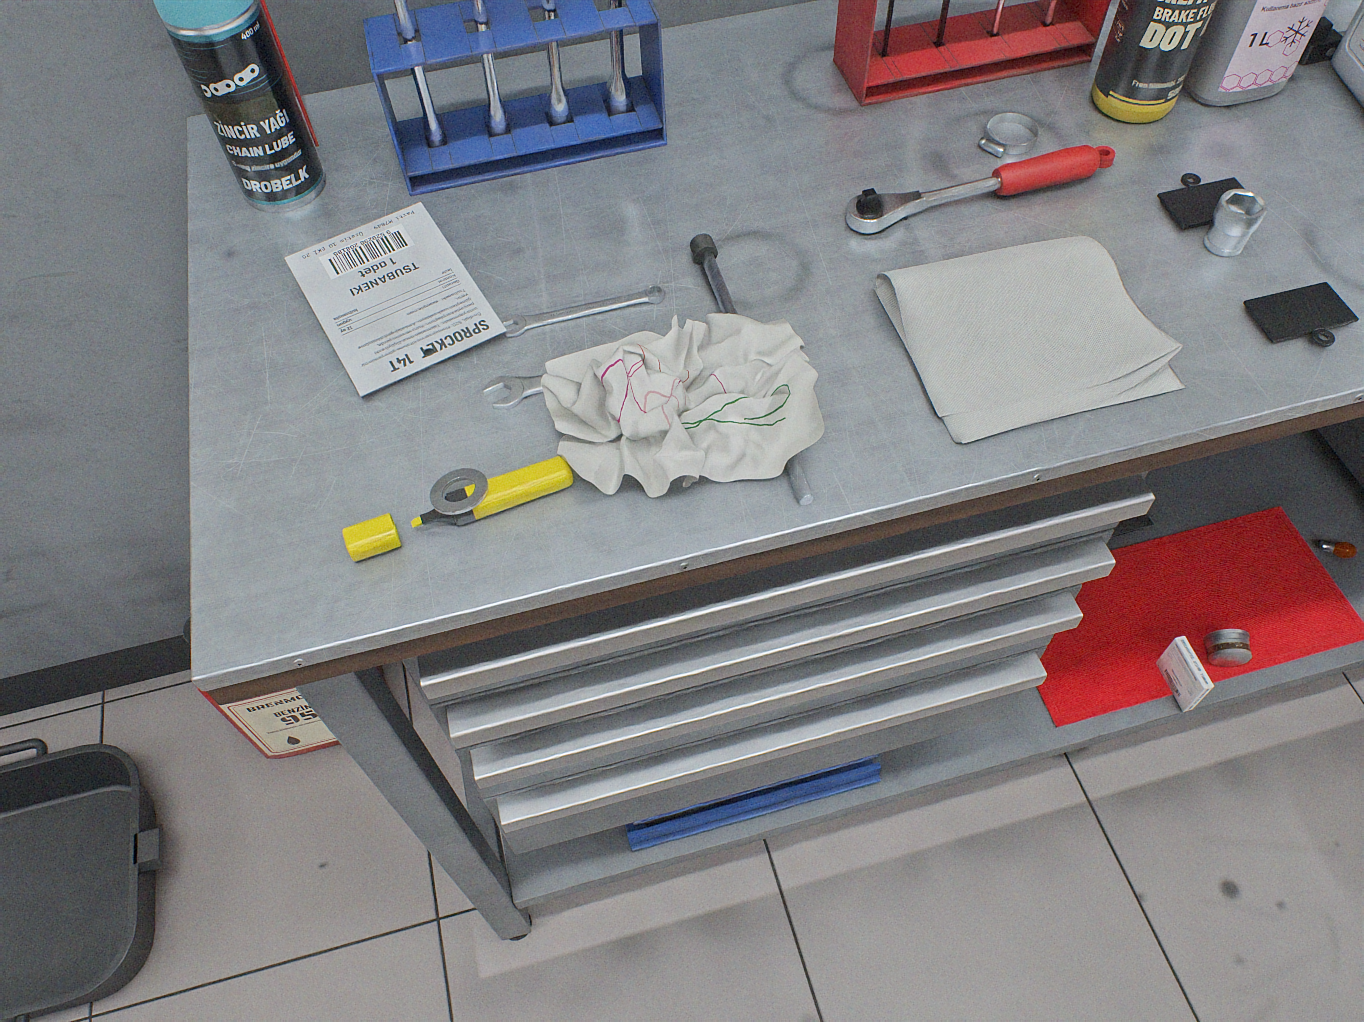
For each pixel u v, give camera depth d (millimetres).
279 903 1405
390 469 679
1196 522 1496
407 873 1422
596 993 1331
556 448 685
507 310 756
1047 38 886
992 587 816
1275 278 751
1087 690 1355
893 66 870
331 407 710
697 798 1099
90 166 915
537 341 738
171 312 1062
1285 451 1561
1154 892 1379
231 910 1402
